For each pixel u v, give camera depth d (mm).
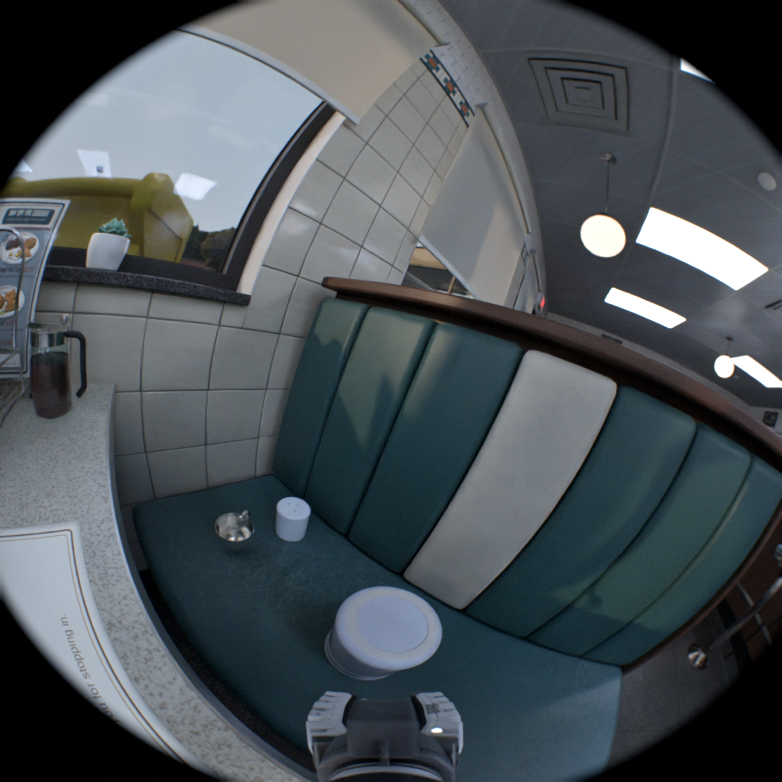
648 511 231
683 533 188
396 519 437
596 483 280
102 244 156
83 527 68
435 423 408
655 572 198
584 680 152
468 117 577
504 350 357
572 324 4696
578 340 293
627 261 1767
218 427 510
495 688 179
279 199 422
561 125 644
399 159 526
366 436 475
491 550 347
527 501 328
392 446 446
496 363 362
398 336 447
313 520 534
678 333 2407
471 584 356
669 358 3514
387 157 494
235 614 230
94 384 222
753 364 1314
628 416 263
